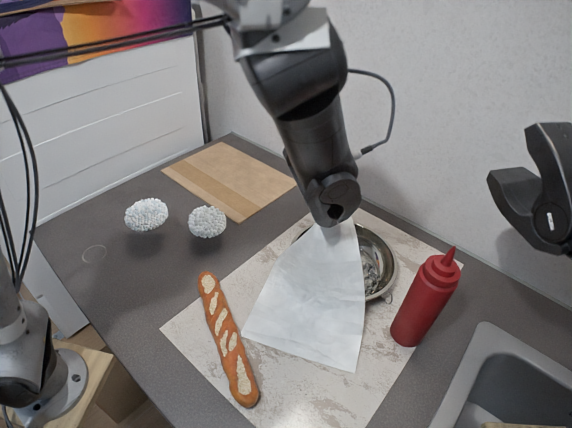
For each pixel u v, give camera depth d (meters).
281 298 0.581
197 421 0.428
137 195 0.779
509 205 0.343
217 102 1.005
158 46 0.739
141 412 1.218
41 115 0.615
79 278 0.591
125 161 0.823
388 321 0.558
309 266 0.523
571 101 0.440
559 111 0.459
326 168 0.340
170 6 0.704
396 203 0.757
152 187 0.805
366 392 0.467
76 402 0.411
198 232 0.612
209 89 0.999
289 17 0.206
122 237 0.675
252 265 0.637
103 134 0.741
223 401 0.450
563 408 0.491
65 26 0.562
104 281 0.590
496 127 0.537
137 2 0.645
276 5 0.196
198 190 0.798
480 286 0.623
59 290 0.834
